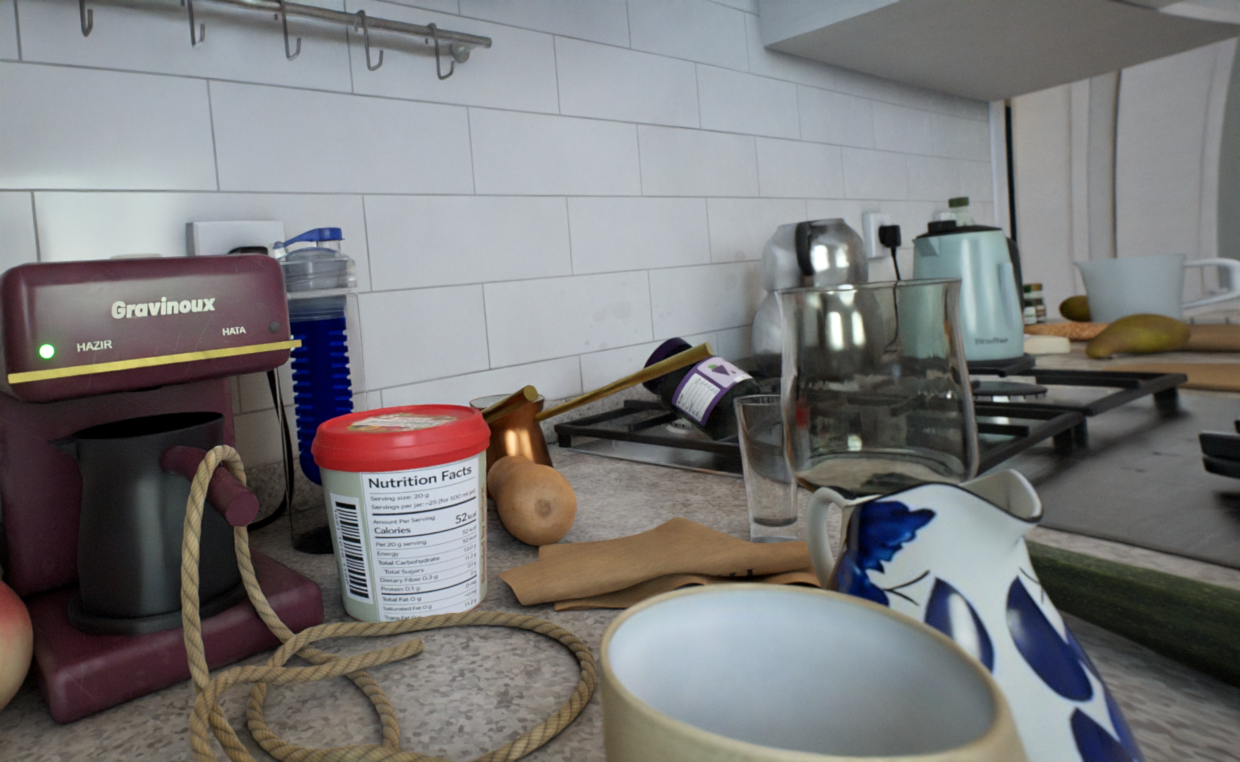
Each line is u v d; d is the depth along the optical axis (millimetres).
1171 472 594
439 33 756
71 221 583
